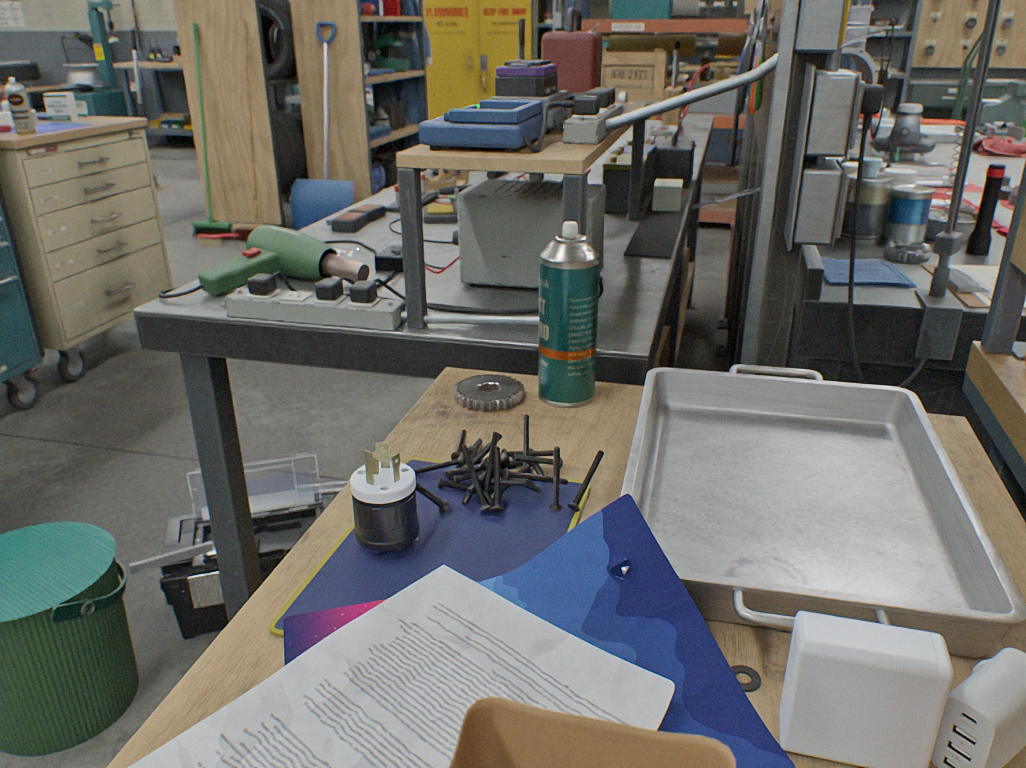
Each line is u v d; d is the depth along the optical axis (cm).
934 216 161.9
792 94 112.2
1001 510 71.0
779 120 108.5
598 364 105.2
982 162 241.6
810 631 45.1
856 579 61.6
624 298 123.9
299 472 254.2
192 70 505.6
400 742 48.1
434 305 120.2
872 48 747.5
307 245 129.8
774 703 51.0
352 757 47.1
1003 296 99.8
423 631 56.4
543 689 51.7
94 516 231.9
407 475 63.5
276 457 263.1
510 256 125.1
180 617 182.2
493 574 62.4
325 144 525.8
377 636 55.9
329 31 514.8
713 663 52.3
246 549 139.7
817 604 54.6
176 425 284.3
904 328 121.1
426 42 623.3
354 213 168.2
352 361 114.3
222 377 127.8
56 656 149.0
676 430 84.2
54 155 293.0
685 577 55.4
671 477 75.5
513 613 57.9
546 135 118.5
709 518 69.3
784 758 46.5
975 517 61.9
